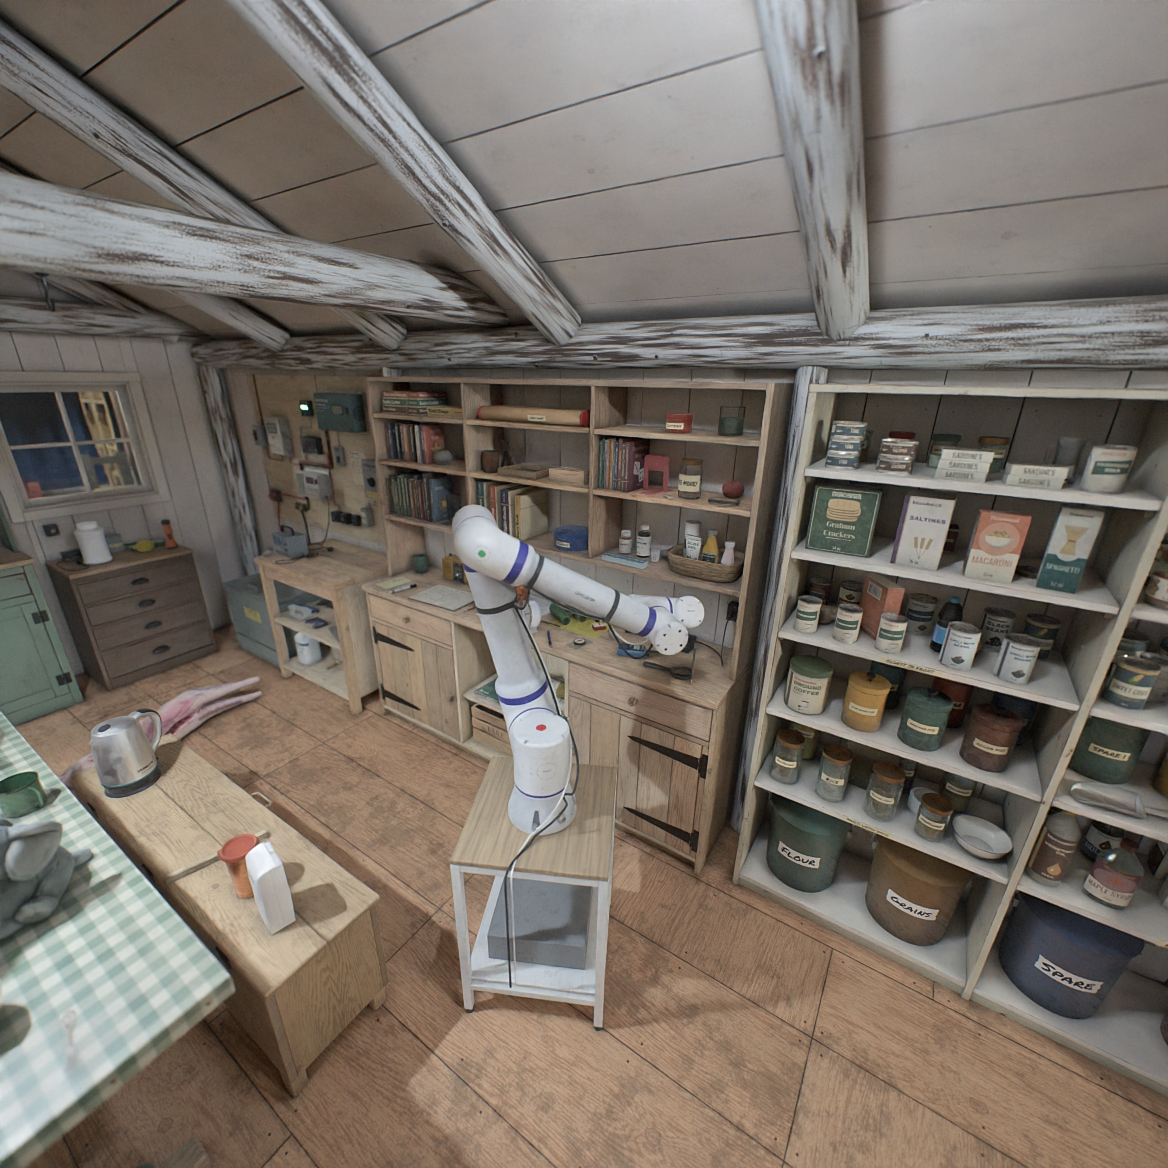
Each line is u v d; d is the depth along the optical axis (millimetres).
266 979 1297
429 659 2668
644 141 1243
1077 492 1218
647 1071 1511
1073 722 1331
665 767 2035
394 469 2767
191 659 3618
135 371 3367
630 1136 1381
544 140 1315
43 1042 911
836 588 1886
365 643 3018
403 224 1799
